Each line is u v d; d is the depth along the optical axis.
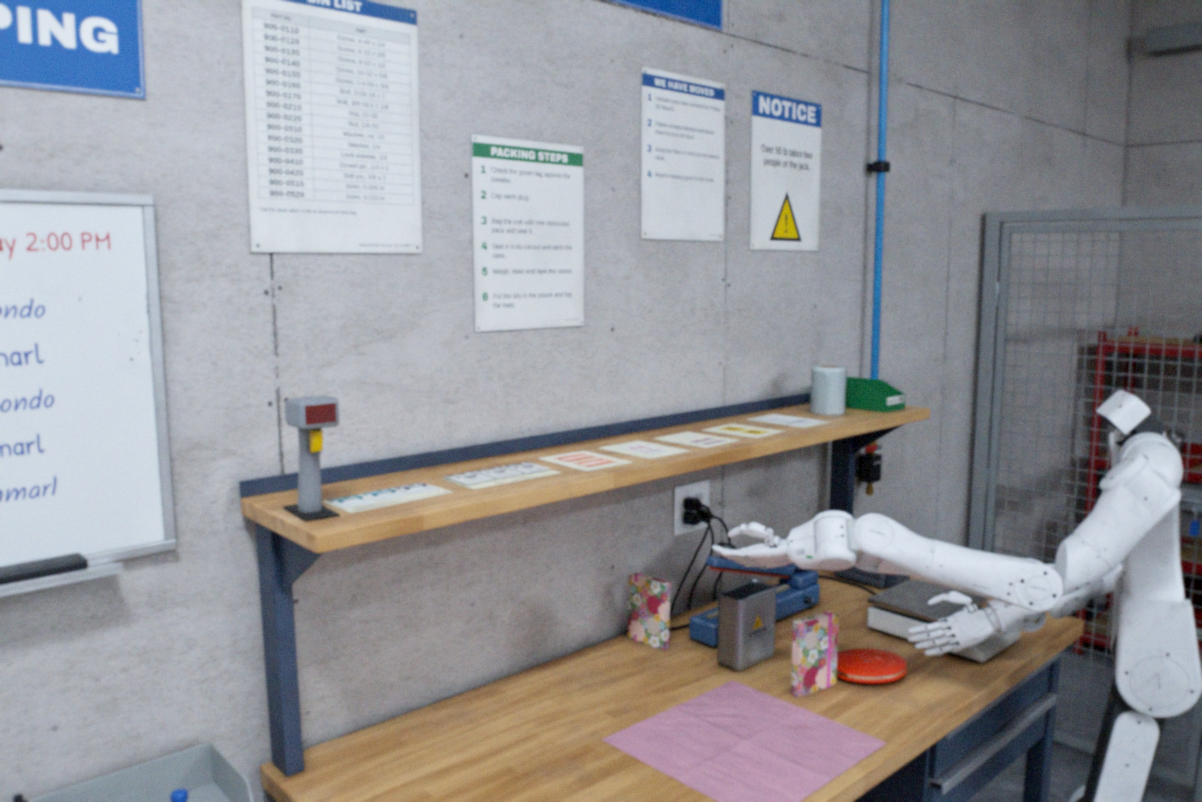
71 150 1.360
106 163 1.395
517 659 2.061
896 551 1.686
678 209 2.261
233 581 1.600
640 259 2.196
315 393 1.671
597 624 2.221
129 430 1.444
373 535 1.420
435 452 1.831
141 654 1.504
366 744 1.720
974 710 1.907
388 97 1.704
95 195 1.371
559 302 2.036
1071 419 4.168
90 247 1.379
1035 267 3.733
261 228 1.568
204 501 1.552
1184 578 4.261
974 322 3.405
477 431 1.924
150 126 1.433
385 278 1.744
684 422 2.324
